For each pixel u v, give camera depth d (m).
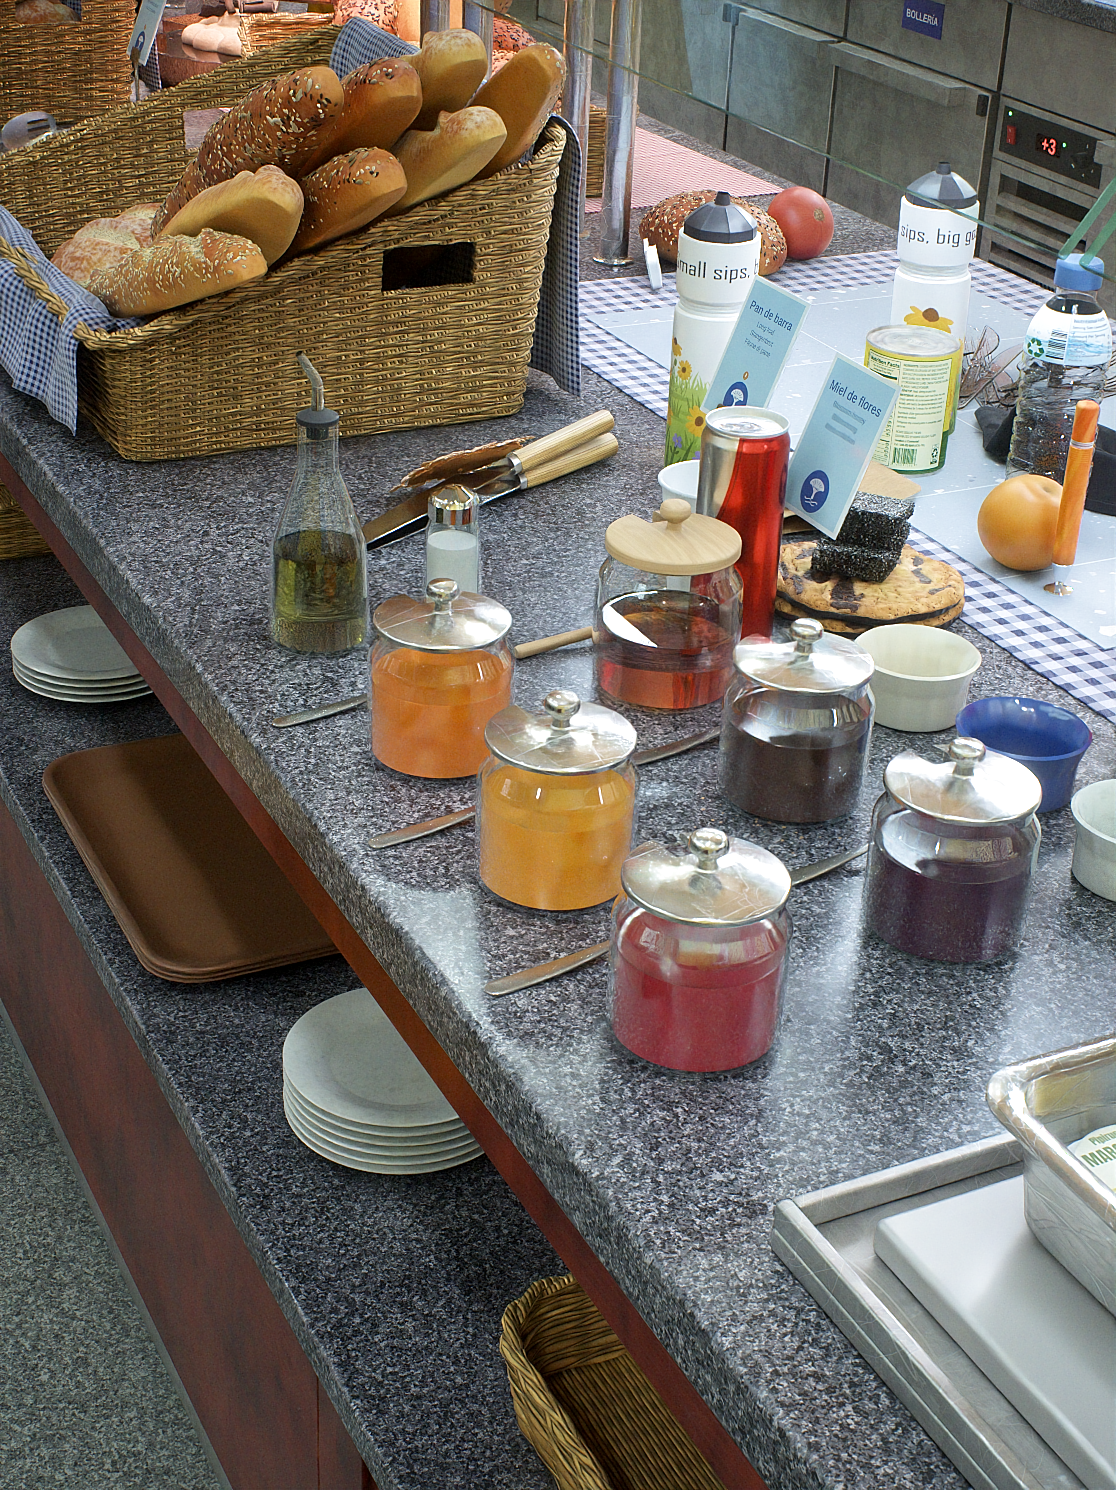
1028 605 1.568
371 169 1.565
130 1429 2.012
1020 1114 0.895
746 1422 0.895
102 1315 2.139
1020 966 1.163
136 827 2.023
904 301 1.808
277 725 1.360
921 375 1.735
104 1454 1.984
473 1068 1.104
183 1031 1.774
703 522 1.405
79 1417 2.022
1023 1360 0.864
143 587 1.534
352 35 2.096
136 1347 2.103
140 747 2.131
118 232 2.024
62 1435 2.002
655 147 2.733
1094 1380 0.856
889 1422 0.873
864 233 2.426
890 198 4.272
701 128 4.854
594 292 2.185
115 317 1.718
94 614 2.356
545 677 1.438
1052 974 1.158
